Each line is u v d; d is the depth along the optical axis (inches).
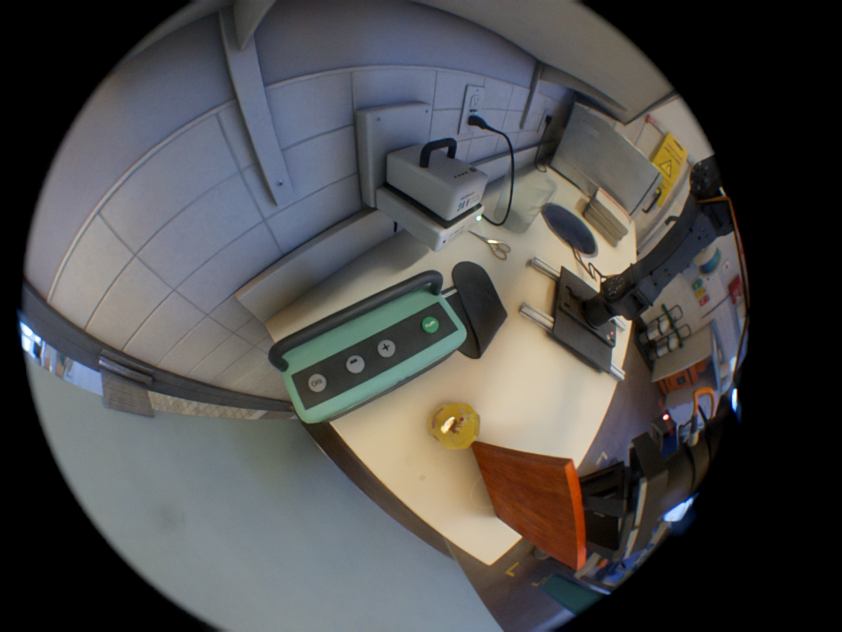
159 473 4.75
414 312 10.11
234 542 5.07
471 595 9.12
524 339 13.76
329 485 21.13
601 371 12.27
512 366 12.94
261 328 15.59
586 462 33.54
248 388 20.09
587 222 20.77
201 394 13.93
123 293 5.37
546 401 11.73
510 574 20.11
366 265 16.35
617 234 17.49
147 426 6.15
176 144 3.99
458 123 12.76
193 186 5.81
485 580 20.62
